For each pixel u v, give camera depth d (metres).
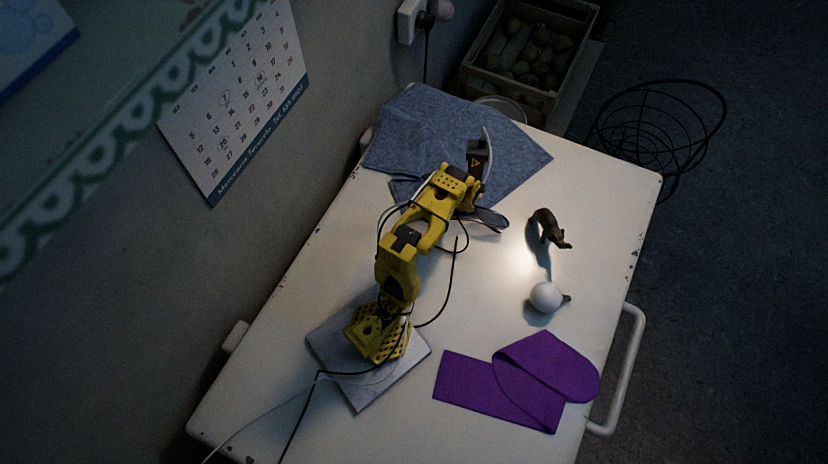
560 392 0.860
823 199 2.028
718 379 1.711
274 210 0.958
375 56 1.103
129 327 0.711
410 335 0.899
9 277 0.236
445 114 1.136
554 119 1.639
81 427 0.705
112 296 0.656
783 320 1.804
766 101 2.252
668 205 2.012
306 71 0.856
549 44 1.778
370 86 1.142
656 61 2.356
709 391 1.693
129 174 0.599
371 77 1.127
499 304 0.939
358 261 0.976
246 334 0.914
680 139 2.157
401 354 0.837
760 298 1.840
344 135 1.116
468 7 1.616
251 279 0.987
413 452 0.826
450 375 0.878
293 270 0.967
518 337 0.911
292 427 0.842
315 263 0.974
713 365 1.732
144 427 0.852
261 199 0.898
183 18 0.275
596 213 1.027
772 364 1.735
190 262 0.781
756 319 1.805
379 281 0.812
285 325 0.919
